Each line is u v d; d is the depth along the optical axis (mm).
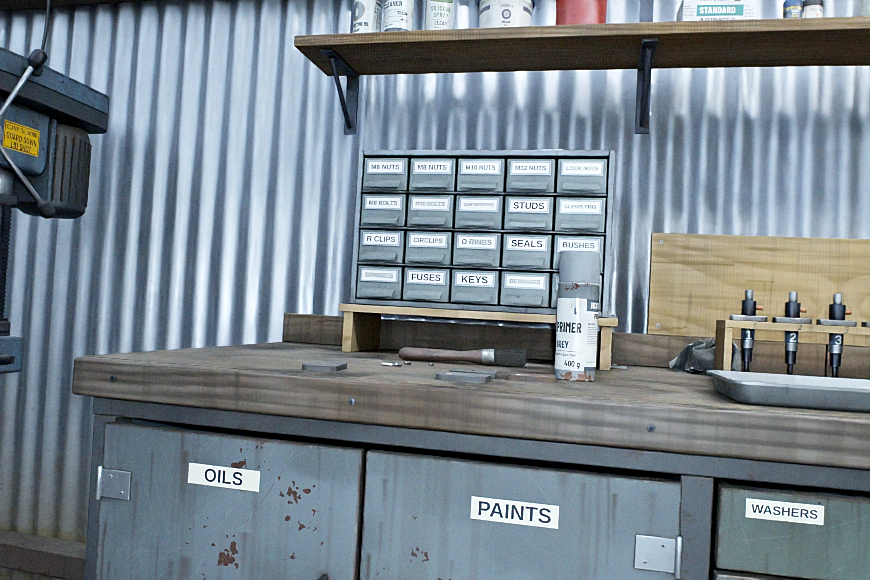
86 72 1994
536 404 844
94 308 1936
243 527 948
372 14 1543
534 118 1686
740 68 1576
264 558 939
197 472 966
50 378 1959
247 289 1831
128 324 1918
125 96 1959
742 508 806
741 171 1567
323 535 921
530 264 1338
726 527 809
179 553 968
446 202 1396
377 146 1784
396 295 1413
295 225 1817
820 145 1540
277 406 920
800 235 1537
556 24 1445
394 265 1439
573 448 877
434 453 1544
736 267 1449
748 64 1455
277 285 1817
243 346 1422
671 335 1594
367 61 1571
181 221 1892
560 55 1470
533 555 858
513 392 858
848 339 1394
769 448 783
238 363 1037
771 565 796
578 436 831
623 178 1638
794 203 1550
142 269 1912
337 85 1575
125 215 1925
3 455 1987
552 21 1686
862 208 1520
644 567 826
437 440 917
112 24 1981
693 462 844
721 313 1451
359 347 1476
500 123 1709
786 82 1562
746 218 1568
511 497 867
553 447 883
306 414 911
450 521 883
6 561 1848
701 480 841
